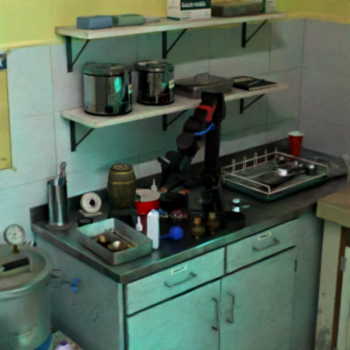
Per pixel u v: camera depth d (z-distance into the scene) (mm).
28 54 2522
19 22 2479
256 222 2697
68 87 2668
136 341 2407
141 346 2429
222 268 2615
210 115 2638
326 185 3096
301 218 2904
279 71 3451
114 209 2654
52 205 2619
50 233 2596
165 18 2846
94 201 2746
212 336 2674
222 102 2727
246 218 2734
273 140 3549
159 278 2407
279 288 2887
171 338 2522
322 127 3535
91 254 2425
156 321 2449
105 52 2741
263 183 2947
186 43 3006
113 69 2547
